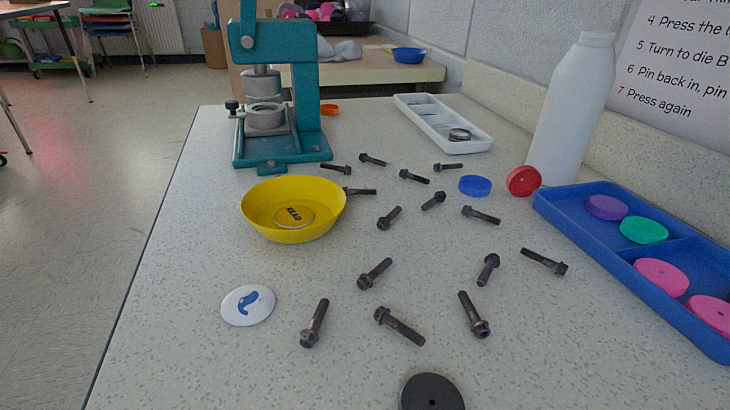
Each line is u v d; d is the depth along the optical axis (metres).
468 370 0.247
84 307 1.174
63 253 1.390
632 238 0.370
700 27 0.401
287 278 0.316
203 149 0.538
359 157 0.510
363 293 0.304
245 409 0.221
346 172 0.474
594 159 0.512
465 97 0.814
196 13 4.008
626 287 0.319
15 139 2.274
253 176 0.471
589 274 0.332
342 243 0.359
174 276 0.314
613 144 0.481
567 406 0.228
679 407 0.230
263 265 0.329
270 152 0.503
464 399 0.230
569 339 0.271
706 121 0.406
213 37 3.868
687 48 0.415
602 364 0.254
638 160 0.450
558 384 0.240
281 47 0.492
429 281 0.318
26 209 1.631
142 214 1.625
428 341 0.266
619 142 0.472
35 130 2.406
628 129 0.458
